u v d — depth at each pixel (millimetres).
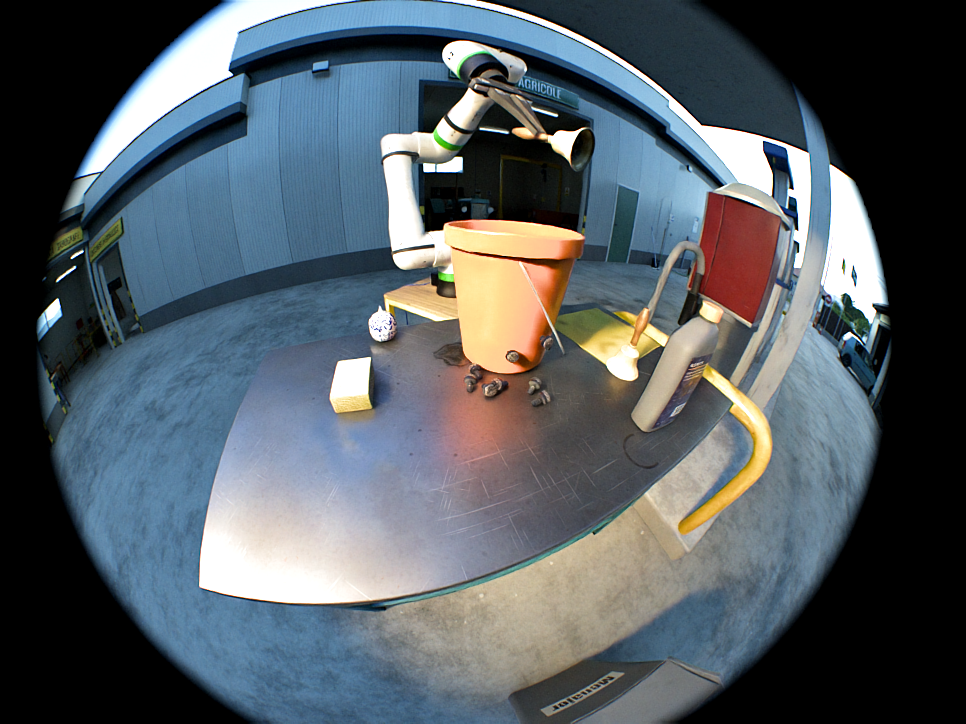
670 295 3904
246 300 3432
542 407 432
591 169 4264
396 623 586
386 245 4068
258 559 181
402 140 661
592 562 776
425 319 2631
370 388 429
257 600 136
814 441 751
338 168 3071
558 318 733
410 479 315
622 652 378
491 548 239
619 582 667
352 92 2363
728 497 497
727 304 731
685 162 4592
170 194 1817
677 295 3978
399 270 4268
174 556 429
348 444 357
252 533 208
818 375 1595
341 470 317
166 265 2424
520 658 461
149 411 1177
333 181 3162
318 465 319
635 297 3546
